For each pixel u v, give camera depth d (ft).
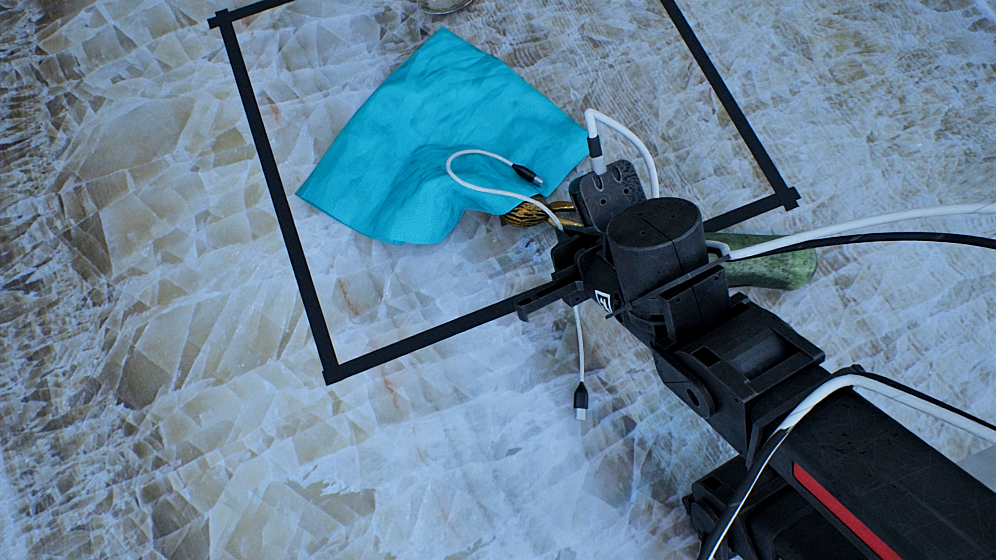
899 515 0.959
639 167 2.332
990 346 2.116
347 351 2.134
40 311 2.189
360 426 2.059
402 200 2.143
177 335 2.158
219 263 2.236
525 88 2.365
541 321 2.159
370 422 2.062
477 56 2.417
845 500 1.029
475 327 2.155
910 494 0.976
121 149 2.379
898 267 2.204
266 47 2.511
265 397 2.090
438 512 1.976
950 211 1.173
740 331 1.290
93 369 2.125
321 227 2.273
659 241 1.309
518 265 2.221
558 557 1.933
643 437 2.038
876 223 1.236
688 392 1.344
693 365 1.295
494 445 2.036
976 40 2.485
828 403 1.131
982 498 0.942
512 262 2.225
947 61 2.457
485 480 2.003
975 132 2.361
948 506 0.948
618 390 2.085
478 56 2.417
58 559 1.947
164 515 1.982
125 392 2.101
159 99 2.443
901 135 2.361
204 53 2.505
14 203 2.315
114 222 2.288
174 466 2.027
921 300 2.167
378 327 2.159
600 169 1.522
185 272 2.227
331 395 2.090
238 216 2.290
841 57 2.467
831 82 2.434
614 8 2.550
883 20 2.518
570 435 2.043
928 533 0.929
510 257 2.231
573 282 1.751
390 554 1.941
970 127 2.368
